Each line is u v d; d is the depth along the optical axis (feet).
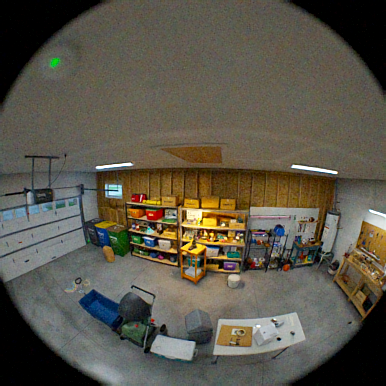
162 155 6.050
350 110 0.636
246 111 1.743
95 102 1.209
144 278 9.908
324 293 5.145
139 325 4.078
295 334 2.025
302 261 10.077
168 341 3.502
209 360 2.775
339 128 1.218
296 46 0.329
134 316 3.568
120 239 12.483
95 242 13.592
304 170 8.031
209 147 4.250
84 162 6.302
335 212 8.409
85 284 6.881
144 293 8.051
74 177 12.002
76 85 0.709
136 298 4.296
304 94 0.918
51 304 2.695
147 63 0.777
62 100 0.815
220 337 3.013
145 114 1.906
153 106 1.669
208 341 4.110
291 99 1.125
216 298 8.044
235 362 2.394
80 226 12.773
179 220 12.689
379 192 2.864
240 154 5.279
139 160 7.455
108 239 13.185
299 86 0.825
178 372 1.853
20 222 4.097
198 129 2.729
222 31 0.423
